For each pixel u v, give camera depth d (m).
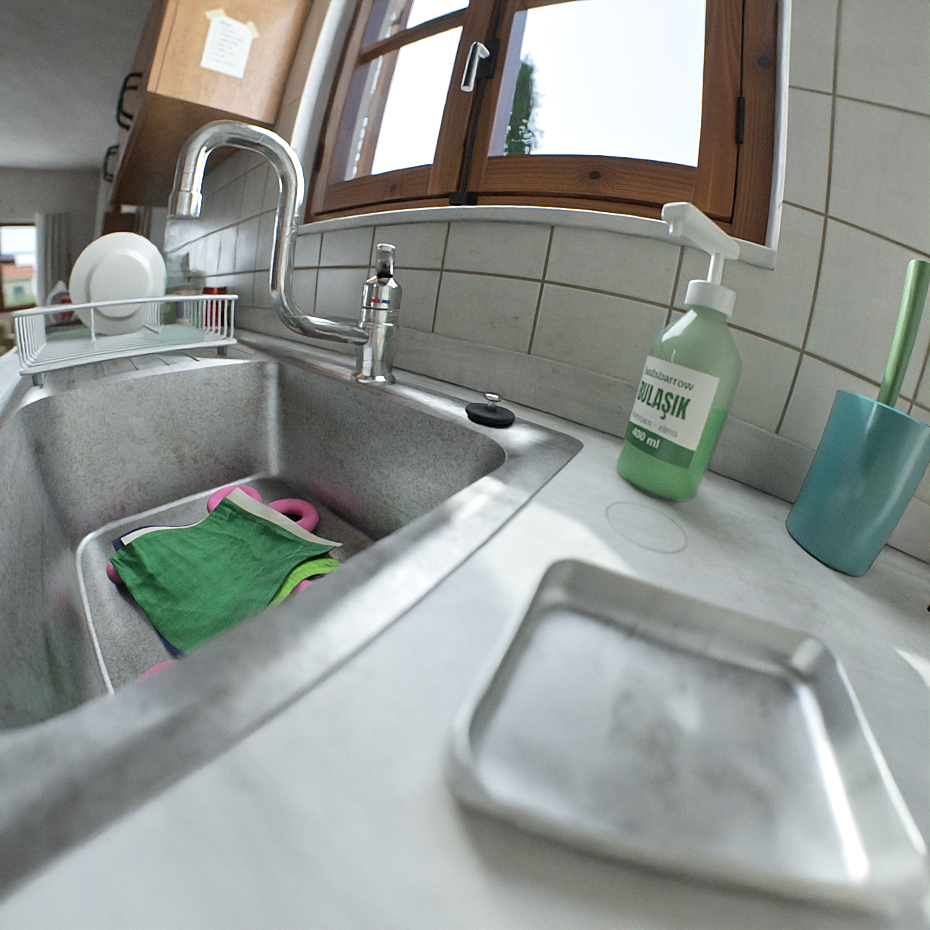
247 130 0.165
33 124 1.149
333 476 0.416
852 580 0.145
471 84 0.345
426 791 0.058
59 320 3.071
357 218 0.488
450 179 0.447
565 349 0.386
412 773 0.062
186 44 0.299
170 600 0.236
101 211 2.553
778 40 0.153
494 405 0.322
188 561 0.269
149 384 0.310
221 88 0.416
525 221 0.359
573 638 0.108
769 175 0.241
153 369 0.330
